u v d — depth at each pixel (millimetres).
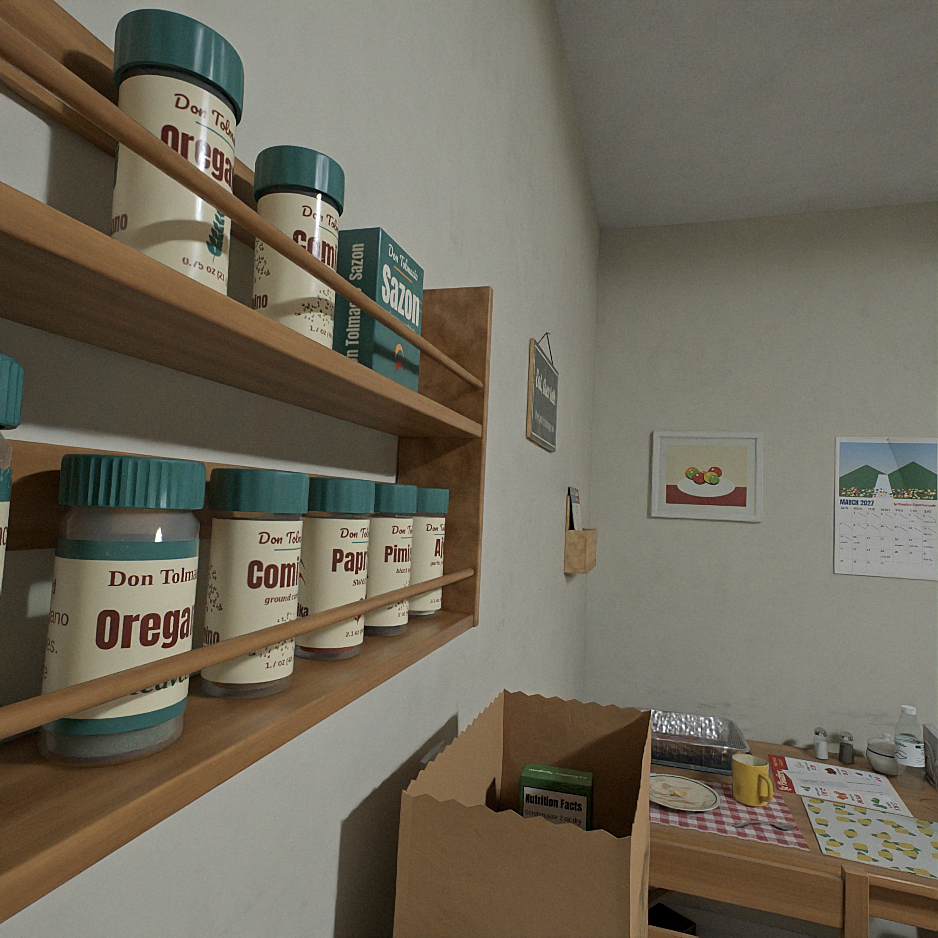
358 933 550
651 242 2305
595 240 2225
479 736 677
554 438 1433
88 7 275
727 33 1393
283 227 332
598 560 2280
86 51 265
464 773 636
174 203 246
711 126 1715
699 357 2234
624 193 2083
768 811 1579
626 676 2229
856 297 2115
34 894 171
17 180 246
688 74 1521
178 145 247
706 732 2050
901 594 2025
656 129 1736
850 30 1378
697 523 2199
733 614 2149
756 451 2149
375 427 530
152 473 232
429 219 663
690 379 2237
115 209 249
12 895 165
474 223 819
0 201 156
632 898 456
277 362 291
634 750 722
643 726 722
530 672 1280
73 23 260
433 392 590
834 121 1681
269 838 417
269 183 333
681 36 1405
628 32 1398
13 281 195
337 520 381
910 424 2049
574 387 1811
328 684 332
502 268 967
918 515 2023
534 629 1310
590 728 737
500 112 928
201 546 346
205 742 250
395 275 442
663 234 2296
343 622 381
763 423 2164
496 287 935
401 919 485
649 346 2282
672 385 2252
